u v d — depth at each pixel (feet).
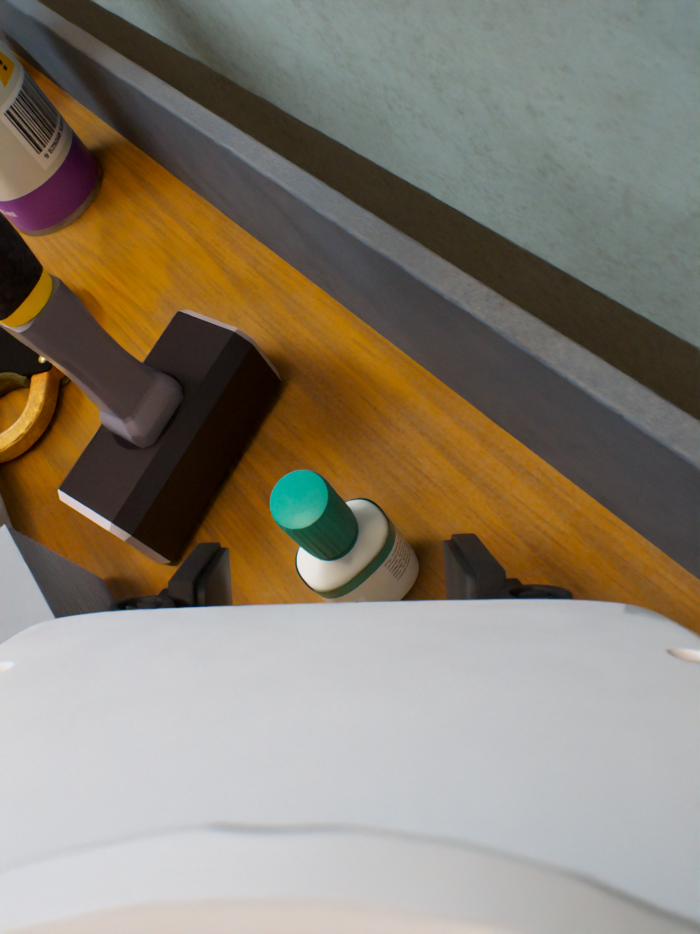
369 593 0.913
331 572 0.866
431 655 0.297
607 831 0.181
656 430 0.676
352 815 0.188
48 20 1.473
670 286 0.822
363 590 0.901
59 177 1.558
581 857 0.171
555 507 0.966
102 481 1.069
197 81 1.616
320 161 1.388
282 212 1.101
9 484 1.332
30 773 0.227
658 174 0.705
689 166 0.666
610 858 0.171
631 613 0.369
